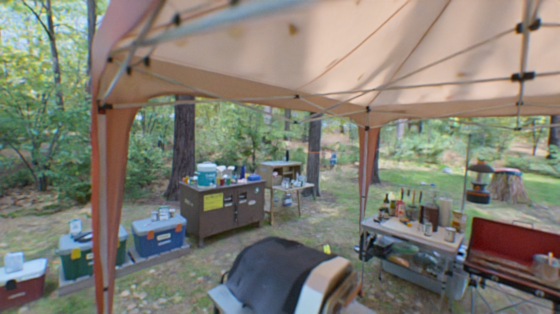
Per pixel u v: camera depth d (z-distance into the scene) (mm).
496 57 1826
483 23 1653
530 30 1112
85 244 2417
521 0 1466
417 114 2817
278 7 248
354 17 1414
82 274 2435
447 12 1722
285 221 4496
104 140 1189
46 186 6078
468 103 2468
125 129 1300
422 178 9663
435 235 2075
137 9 521
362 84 2357
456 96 2421
